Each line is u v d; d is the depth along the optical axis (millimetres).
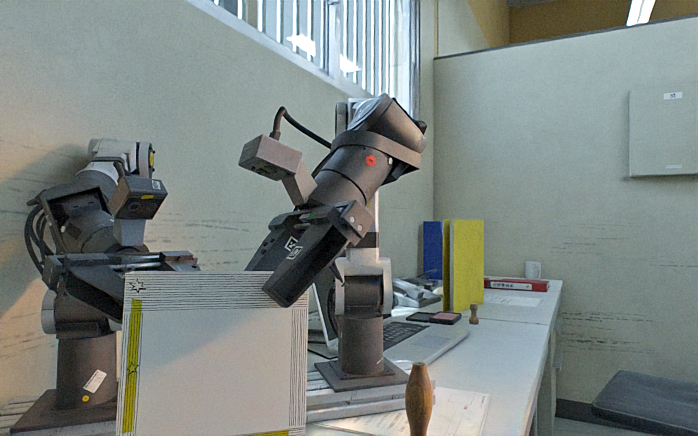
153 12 905
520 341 1098
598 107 2275
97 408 567
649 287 2158
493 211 2494
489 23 4406
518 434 612
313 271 373
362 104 554
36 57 708
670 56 2144
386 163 447
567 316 2314
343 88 1661
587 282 2277
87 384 566
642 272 2172
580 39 2320
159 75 917
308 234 380
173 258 493
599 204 2262
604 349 2236
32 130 702
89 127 784
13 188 678
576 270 2301
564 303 2322
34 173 704
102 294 423
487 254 2502
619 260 2217
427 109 2559
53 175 730
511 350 1019
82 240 475
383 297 707
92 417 544
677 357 2102
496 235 2483
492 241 2492
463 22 3391
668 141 2078
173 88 948
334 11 1634
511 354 988
